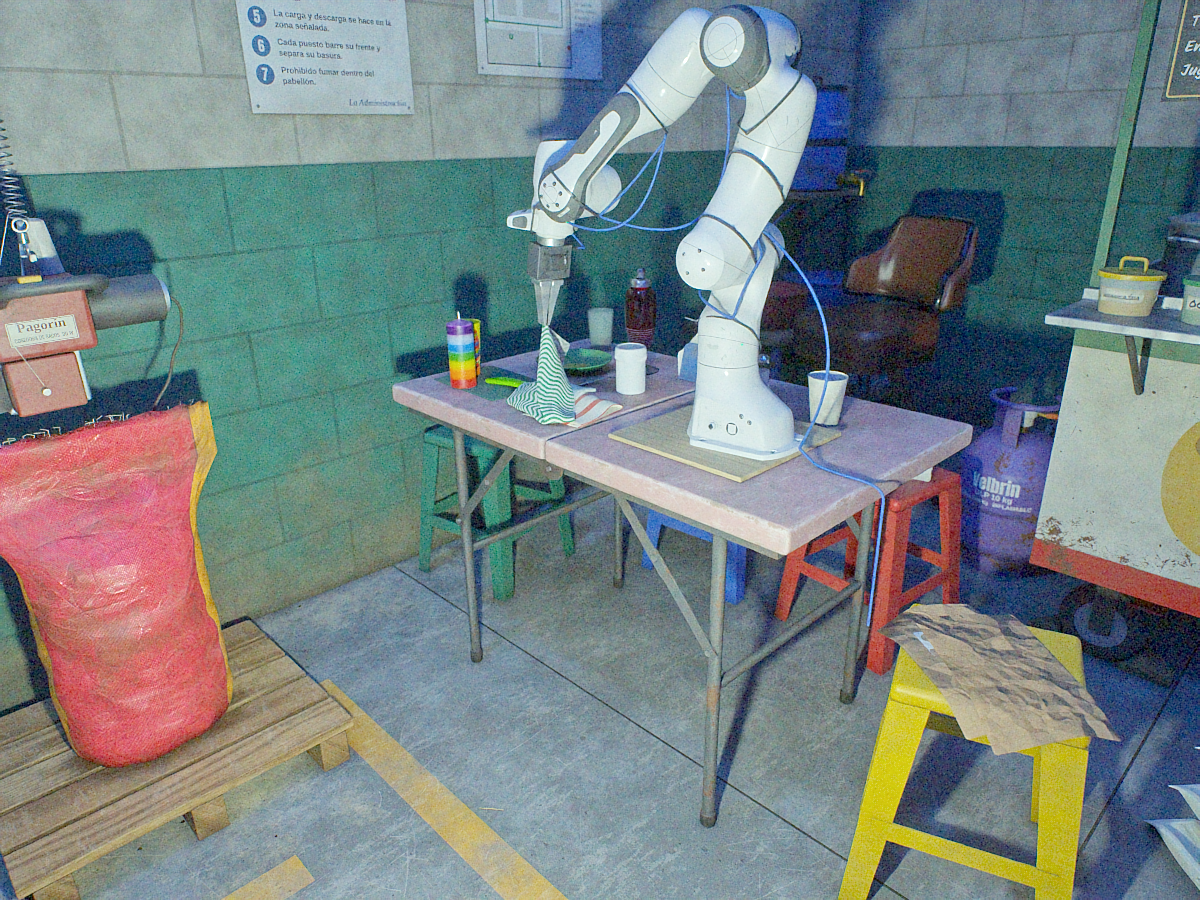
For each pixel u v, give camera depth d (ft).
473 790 5.514
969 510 8.030
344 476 7.798
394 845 5.089
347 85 6.860
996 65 10.786
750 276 4.549
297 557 7.663
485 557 8.581
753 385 4.778
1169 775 5.547
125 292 4.775
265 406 7.081
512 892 4.761
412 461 8.304
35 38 5.351
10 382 4.442
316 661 6.902
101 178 5.810
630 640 7.136
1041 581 7.975
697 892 4.745
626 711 6.255
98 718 5.044
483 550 8.728
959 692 4.104
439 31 7.335
